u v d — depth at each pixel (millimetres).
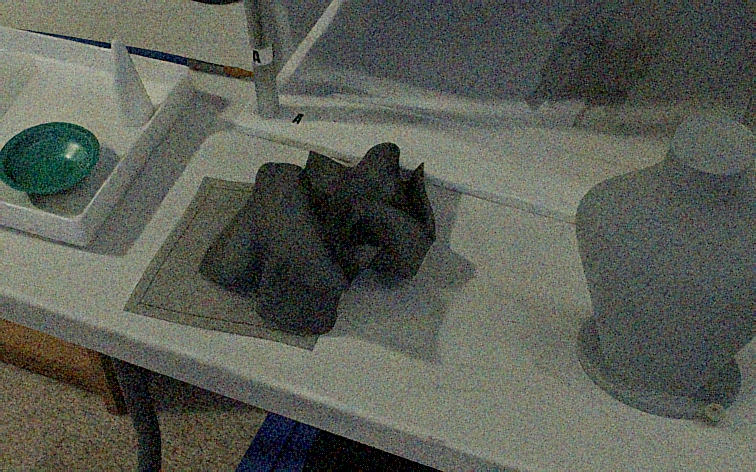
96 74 906
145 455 1208
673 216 606
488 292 756
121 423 1578
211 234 796
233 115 880
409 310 748
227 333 739
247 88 900
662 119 844
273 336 735
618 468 666
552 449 675
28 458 1545
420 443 694
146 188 829
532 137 835
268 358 725
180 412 1588
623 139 831
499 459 673
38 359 1562
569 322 738
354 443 1170
